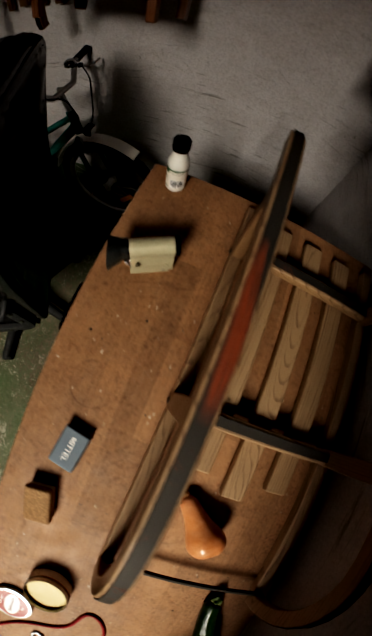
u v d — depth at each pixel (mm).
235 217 527
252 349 449
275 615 270
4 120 272
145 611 342
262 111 778
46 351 1185
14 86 272
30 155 471
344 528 335
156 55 675
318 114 691
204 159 1118
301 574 350
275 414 431
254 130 872
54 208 776
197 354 436
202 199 526
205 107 848
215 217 520
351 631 184
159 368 446
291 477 412
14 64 249
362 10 298
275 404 435
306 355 484
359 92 542
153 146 1140
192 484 412
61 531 364
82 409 417
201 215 517
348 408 487
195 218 514
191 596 360
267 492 422
